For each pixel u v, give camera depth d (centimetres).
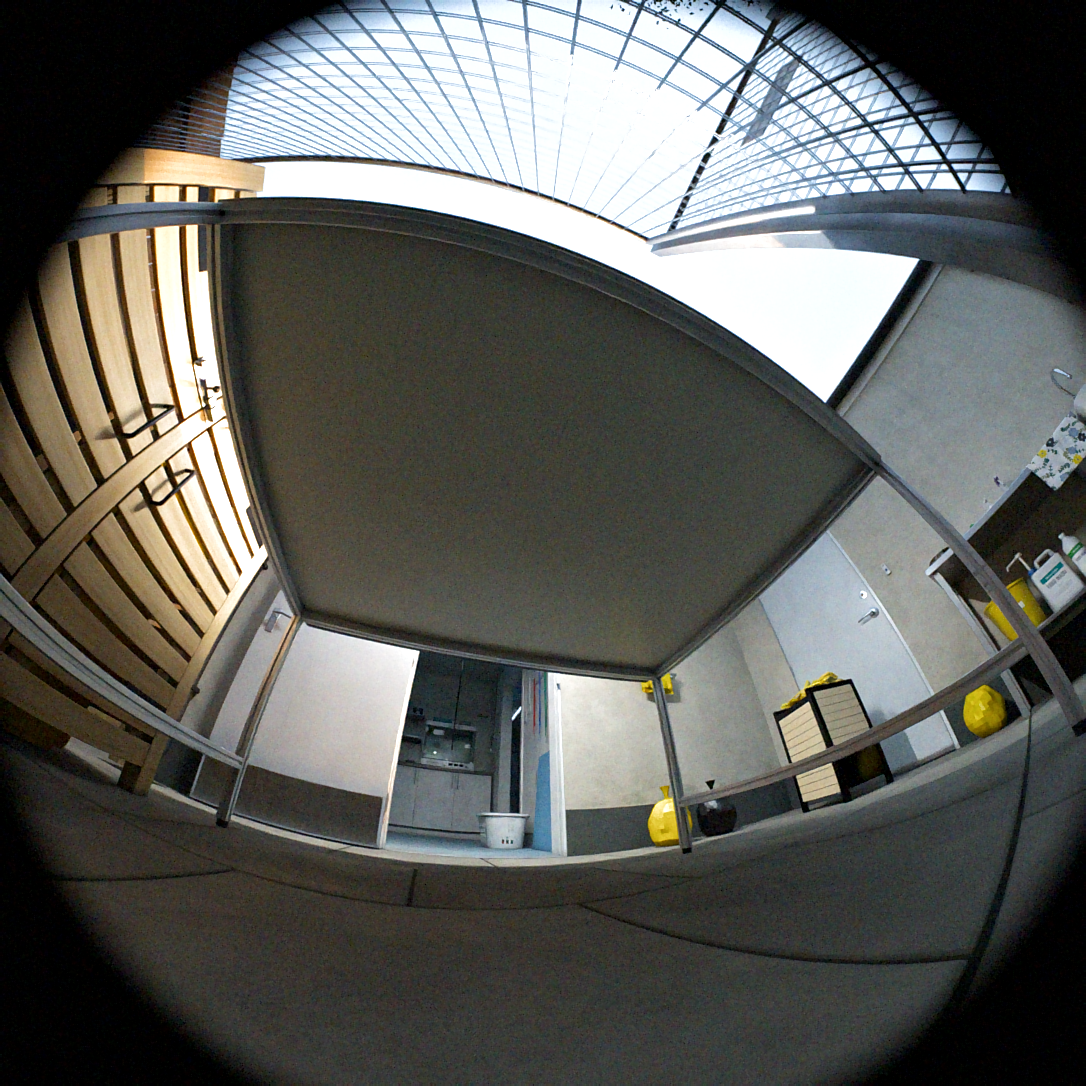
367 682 154.3
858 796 114.7
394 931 24.9
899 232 15.4
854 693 146.2
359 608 109.2
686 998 12.1
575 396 60.9
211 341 51.2
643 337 52.4
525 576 99.2
